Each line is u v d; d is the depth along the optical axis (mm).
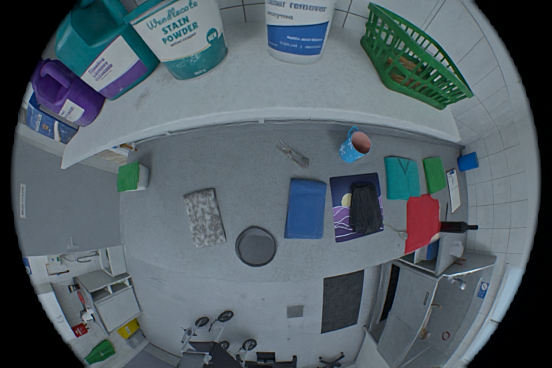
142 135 156
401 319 629
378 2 97
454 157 624
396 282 1119
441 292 586
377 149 621
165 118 145
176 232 561
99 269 926
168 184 597
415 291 627
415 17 83
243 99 147
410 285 707
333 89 150
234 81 152
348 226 563
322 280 1333
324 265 540
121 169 511
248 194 589
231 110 145
